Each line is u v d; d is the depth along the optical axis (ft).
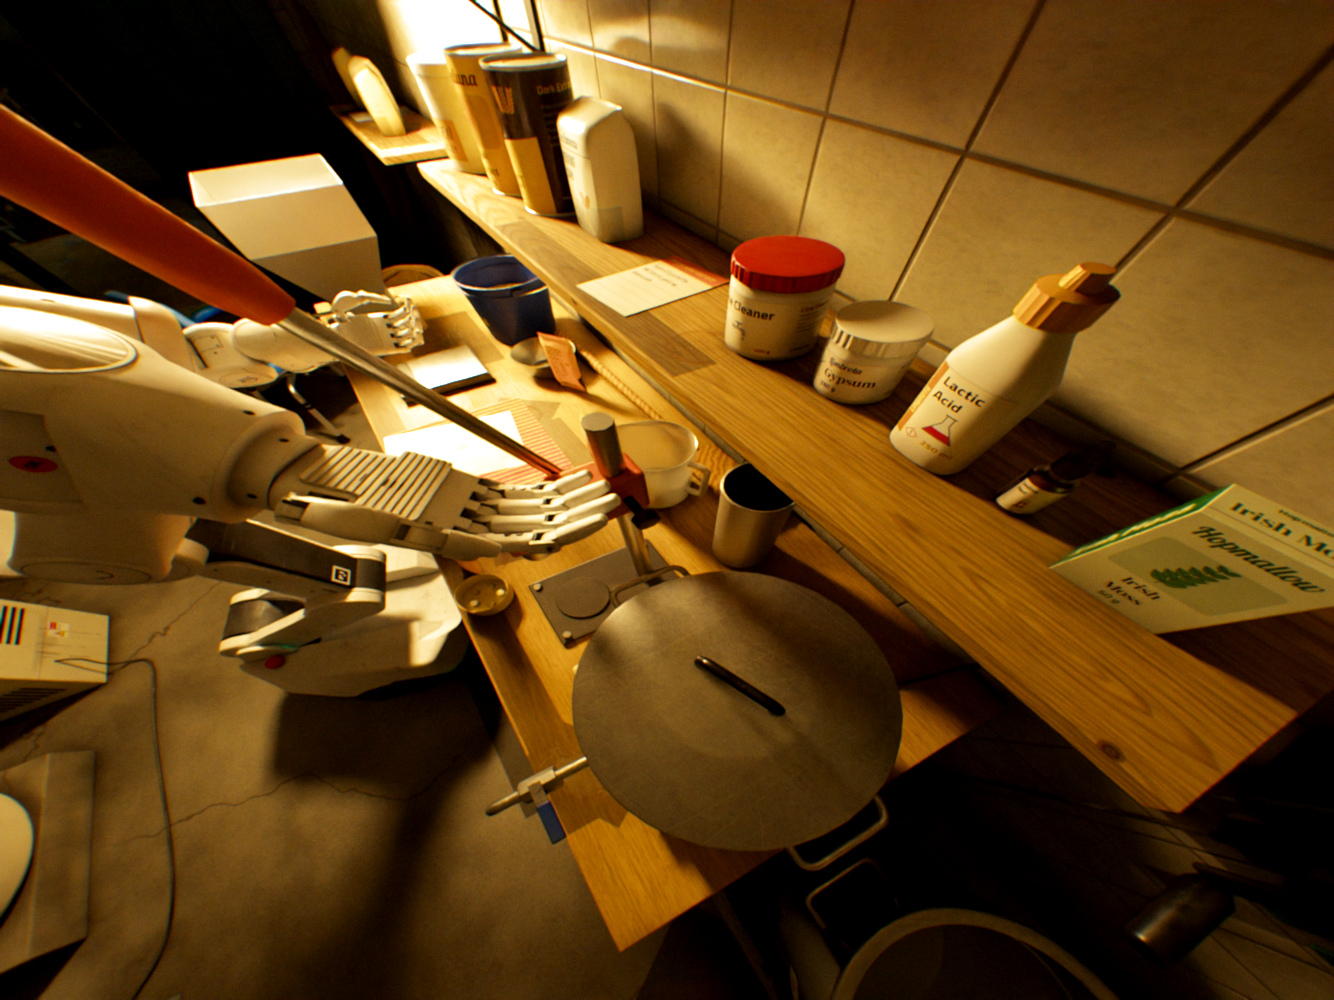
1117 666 0.845
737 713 1.097
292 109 7.082
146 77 6.424
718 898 3.039
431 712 4.640
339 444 7.020
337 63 4.332
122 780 4.316
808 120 1.286
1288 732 1.181
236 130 7.138
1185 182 0.793
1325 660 0.846
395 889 3.801
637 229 1.933
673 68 1.576
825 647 1.208
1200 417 0.959
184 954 3.582
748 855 1.773
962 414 0.952
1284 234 0.740
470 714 4.622
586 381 3.575
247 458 0.669
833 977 1.534
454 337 3.976
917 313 1.136
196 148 7.210
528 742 2.027
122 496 0.651
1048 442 1.196
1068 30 0.802
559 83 1.714
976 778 2.424
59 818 3.932
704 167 1.730
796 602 1.299
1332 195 0.684
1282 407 0.854
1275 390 0.848
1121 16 0.747
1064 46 0.816
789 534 2.675
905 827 3.257
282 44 6.461
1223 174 0.755
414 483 0.802
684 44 1.481
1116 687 0.823
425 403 1.002
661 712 1.106
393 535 0.619
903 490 1.106
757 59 1.306
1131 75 0.774
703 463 2.938
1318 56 0.631
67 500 0.656
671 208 2.049
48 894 3.602
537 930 3.634
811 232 1.500
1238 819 1.295
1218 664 0.845
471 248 6.386
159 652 5.066
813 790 1.019
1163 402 0.996
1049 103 0.873
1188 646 0.866
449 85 2.125
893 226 1.262
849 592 2.443
